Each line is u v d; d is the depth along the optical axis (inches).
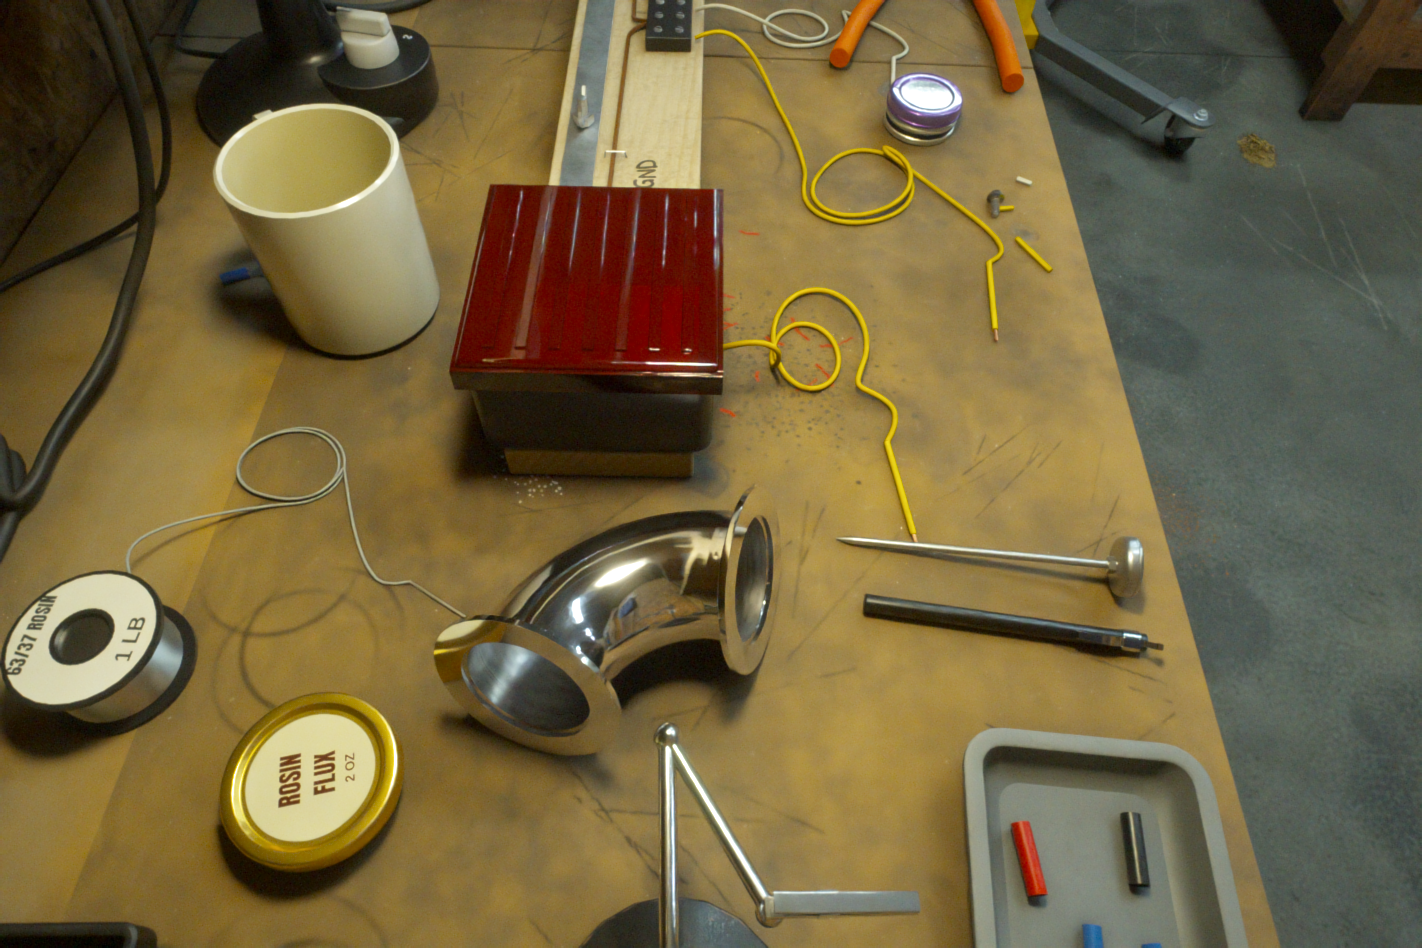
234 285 19.60
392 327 18.04
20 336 18.70
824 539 16.30
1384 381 65.05
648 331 17.70
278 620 15.27
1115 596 15.75
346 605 15.44
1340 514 58.72
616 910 12.88
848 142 22.67
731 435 17.56
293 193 18.07
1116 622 15.48
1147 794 13.74
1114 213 74.73
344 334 17.75
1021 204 21.46
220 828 13.41
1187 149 78.08
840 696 14.68
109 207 20.93
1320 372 65.44
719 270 20.08
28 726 14.21
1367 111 83.07
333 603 15.46
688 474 16.86
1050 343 19.01
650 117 21.89
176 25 25.11
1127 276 70.63
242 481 16.69
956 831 13.54
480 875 13.11
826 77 24.20
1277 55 87.91
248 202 17.03
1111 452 17.47
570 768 13.98
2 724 14.23
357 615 15.35
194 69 23.98
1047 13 84.20
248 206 15.42
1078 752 13.55
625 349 17.20
